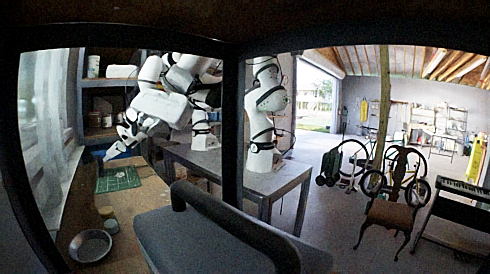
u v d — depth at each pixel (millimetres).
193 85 477
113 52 1209
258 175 780
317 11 193
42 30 107
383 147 2039
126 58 1474
